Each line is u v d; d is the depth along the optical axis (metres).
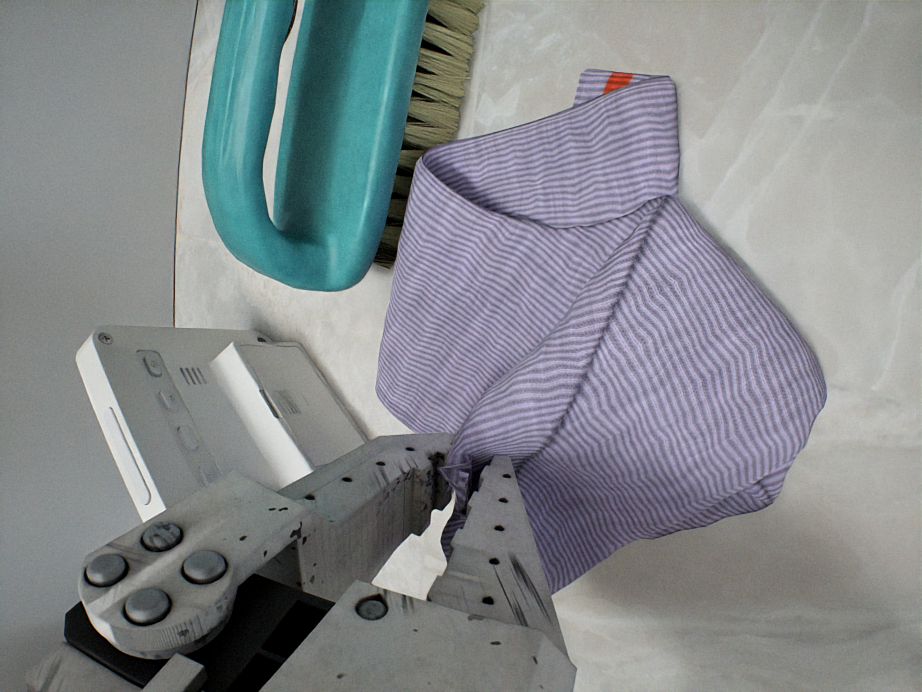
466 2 0.164
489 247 0.163
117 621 0.058
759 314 0.115
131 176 0.281
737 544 0.141
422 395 0.191
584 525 0.146
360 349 0.223
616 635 0.167
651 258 0.116
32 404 0.262
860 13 0.105
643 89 0.130
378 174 0.153
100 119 0.258
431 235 0.166
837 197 0.117
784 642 0.134
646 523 0.137
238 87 0.128
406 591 0.225
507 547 0.095
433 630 0.068
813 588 0.128
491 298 0.168
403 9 0.139
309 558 0.087
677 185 0.135
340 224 0.162
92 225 0.271
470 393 0.183
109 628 0.057
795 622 0.132
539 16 0.158
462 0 0.163
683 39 0.133
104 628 0.058
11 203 0.232
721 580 0.145
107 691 0.056
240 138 0.131
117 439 0.167
